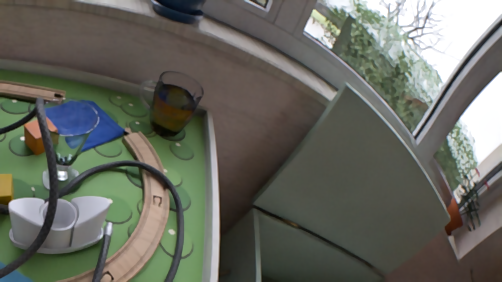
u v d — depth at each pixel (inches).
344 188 17.82
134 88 20.70
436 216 9.70
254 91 17.63
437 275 14.68
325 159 16.97
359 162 14.82
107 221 16.26
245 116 20.00
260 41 16.31
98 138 18.73
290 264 29.55
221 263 30.08
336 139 14.89
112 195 17.00
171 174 17.81
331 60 13.39
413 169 10.13
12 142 18.75
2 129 16.87
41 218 13.49
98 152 18.43
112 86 21.25
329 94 14.19
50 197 12.48
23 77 22.09
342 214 20.14
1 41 21.69
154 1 15.27
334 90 14.89
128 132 18.75
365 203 17.30
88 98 20.90
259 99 17.98
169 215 16.49
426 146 9.19
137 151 18.13
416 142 10.72
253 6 14.06
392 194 14.08
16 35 20.83
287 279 32.48
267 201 24.08
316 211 21.83
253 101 18.43
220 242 31.60
